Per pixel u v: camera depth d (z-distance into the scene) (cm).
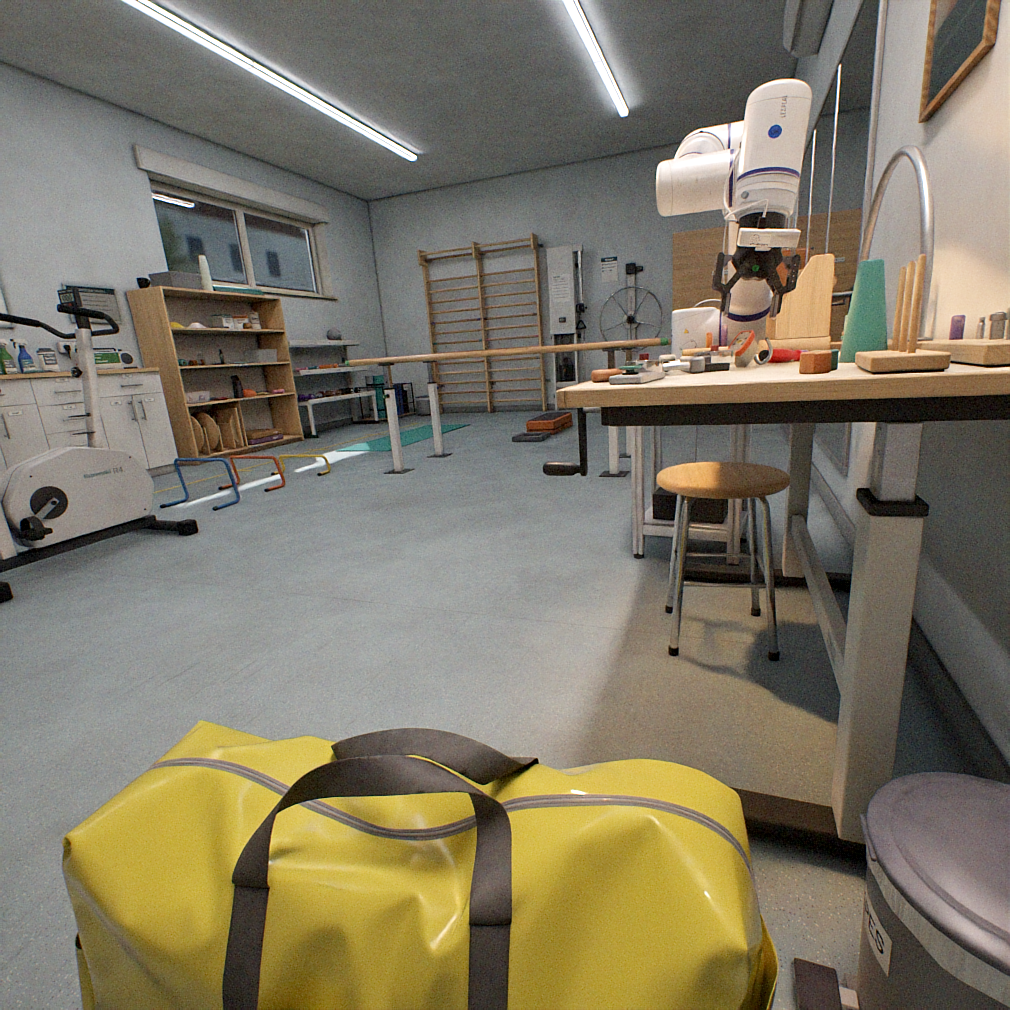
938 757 107.0
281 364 621.7
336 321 751.6
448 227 776.8
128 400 444.8
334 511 318.7
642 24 410.3
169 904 57.8
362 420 803.3
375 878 56.8
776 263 96.1
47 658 169.3
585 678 140.5
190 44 397.7
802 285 142.1
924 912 51.9
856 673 78.6
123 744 126.9
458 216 767.9
